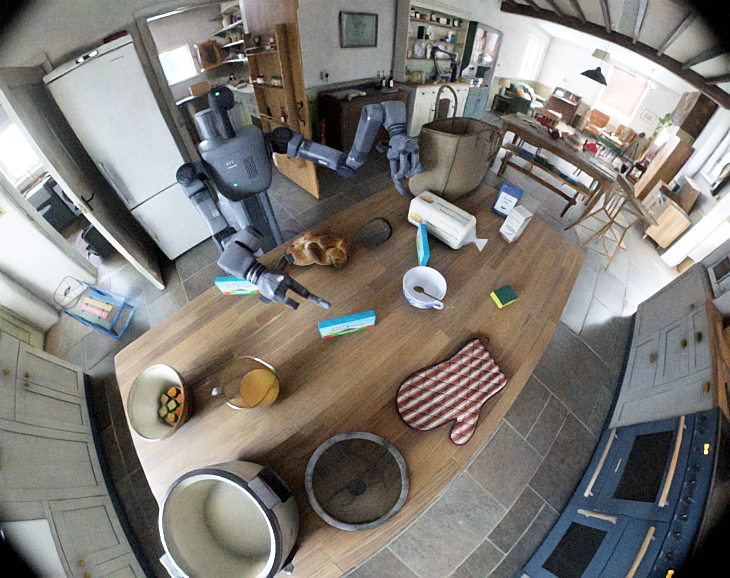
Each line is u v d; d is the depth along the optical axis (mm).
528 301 703
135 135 1089
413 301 641
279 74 1563
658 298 1251
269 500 298
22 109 419
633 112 3857
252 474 357
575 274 769
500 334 640
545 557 591
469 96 3431
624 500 509
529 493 944
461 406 506
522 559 703
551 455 1057
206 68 2927
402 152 663
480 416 513
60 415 784
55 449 613
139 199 1382
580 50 3820
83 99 700
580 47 3742
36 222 1108
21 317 1151
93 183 1154
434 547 831
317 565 318
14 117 374
